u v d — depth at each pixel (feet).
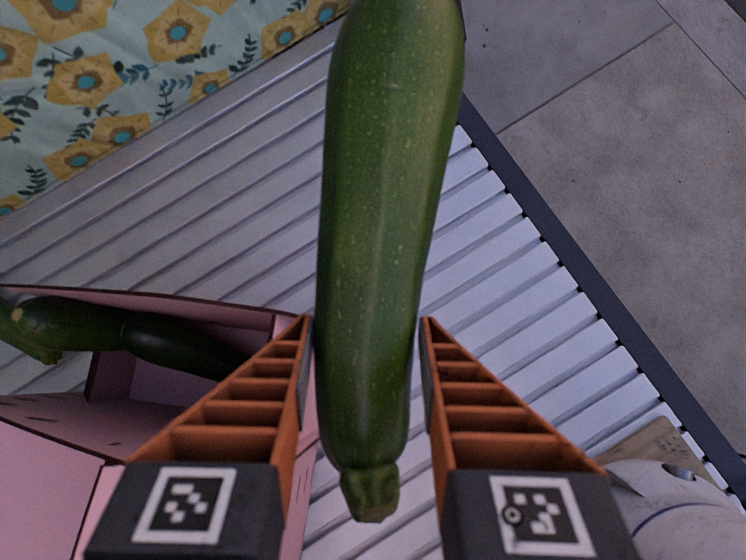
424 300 2.063
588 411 1.931
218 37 2.064
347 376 0.566
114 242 2.229
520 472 0.400
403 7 0.554
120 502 0.380
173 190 2.249
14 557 1.262
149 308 1.535
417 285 0.590
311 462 1.851
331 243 0.572
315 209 2.212
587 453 1.904
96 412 1.566
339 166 0.566
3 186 2.135
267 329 1.793
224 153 2.262
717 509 1.433
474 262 2.076
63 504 1.277
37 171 2.164
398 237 0.558
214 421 0.484
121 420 1.484
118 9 1.721
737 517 1.357
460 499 0.382
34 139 2.007
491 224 2.100
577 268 2.046
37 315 1.474
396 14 0.553
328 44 2.323
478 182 2.139
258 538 0.358
